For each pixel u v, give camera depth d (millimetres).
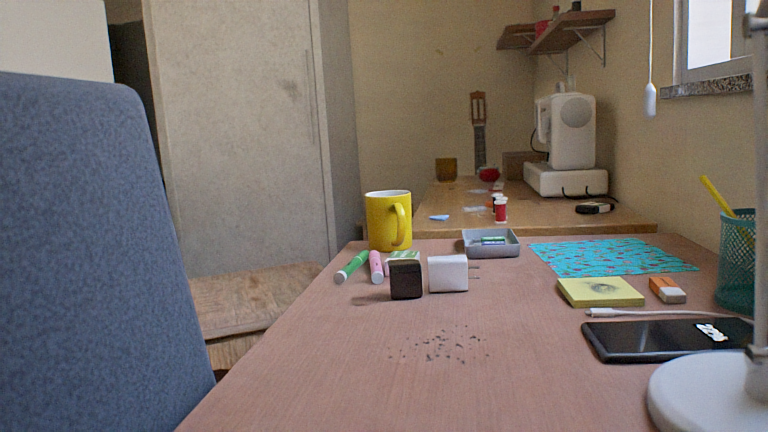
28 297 302
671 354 396
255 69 2096
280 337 502
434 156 2626
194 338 487
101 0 1972
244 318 1478
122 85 449
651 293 553
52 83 355
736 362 351
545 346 444
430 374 408
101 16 1972
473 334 480
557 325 487
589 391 365
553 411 343
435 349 453
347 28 2516
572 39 1463
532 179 1378
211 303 1629
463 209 1147
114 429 356
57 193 340
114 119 417
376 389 390
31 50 1619
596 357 416
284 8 2027
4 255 289
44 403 299
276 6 2030
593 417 332
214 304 1618
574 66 1591
